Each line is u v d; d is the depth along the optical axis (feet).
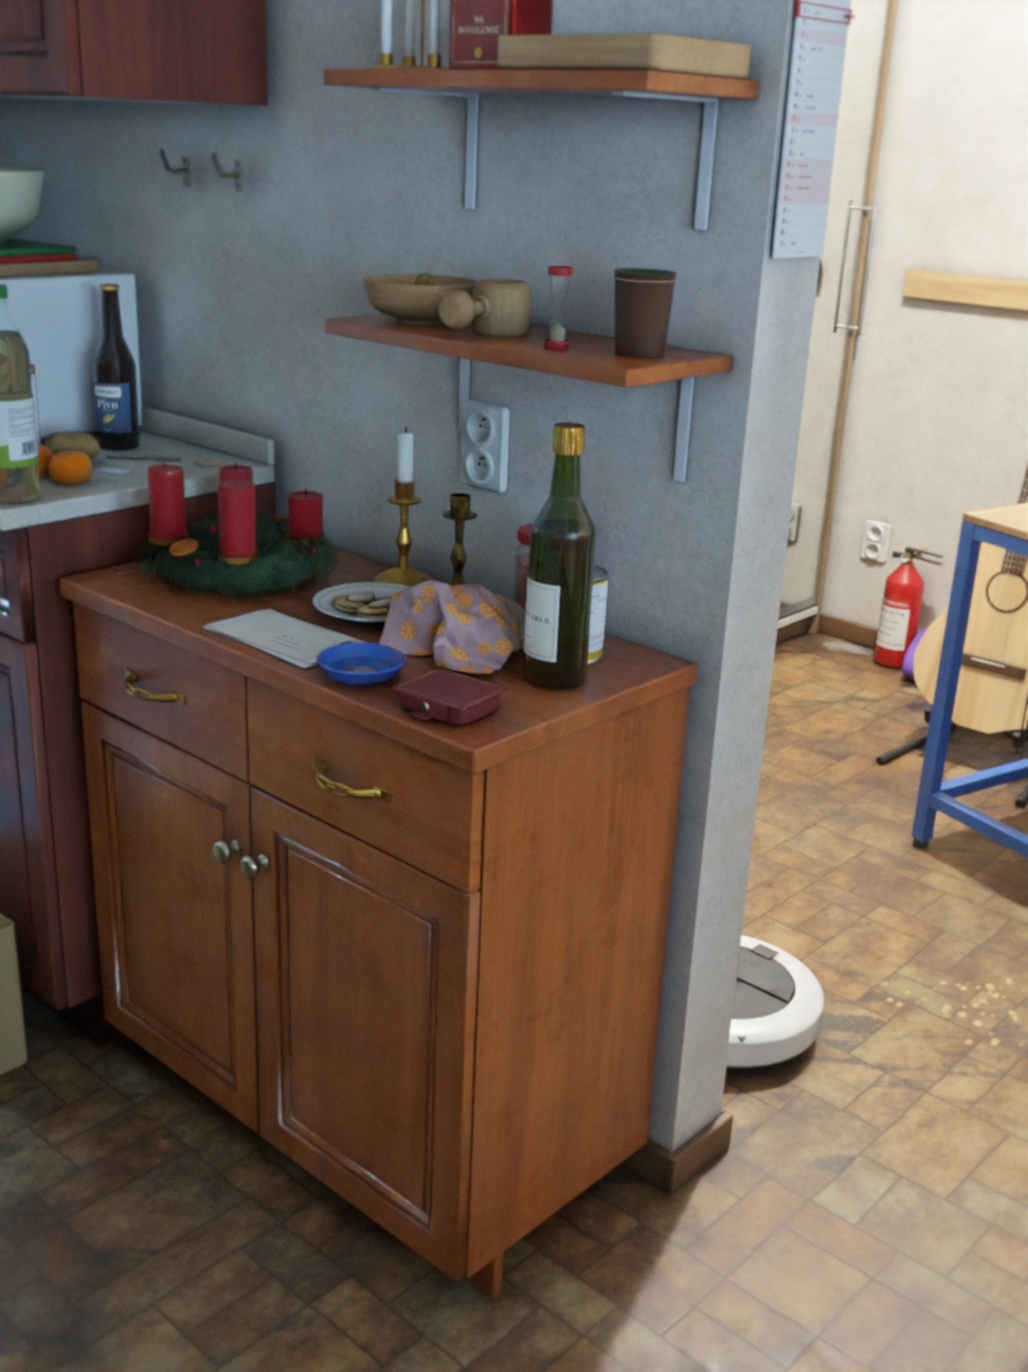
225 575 6.260
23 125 8.241
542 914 5.481
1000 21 11.797
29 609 6.502
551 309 5.913
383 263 6.516
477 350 5.364
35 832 6.923
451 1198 5.642
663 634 5.928
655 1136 6.697
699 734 5.928
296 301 6.990
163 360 7.865
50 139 8.089
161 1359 5.659
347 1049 5.922
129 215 7.753
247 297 7.238
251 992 6.294
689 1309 6.007
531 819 5.256
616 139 5.491
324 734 5.467
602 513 5.994
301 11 6.481
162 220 7.564
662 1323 5.930
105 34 6.002
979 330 12.554
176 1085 7.267
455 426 6.457
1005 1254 6.376
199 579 6.272
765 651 5.989
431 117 6.105
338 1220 6.416
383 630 5.768
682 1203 6.604
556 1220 6.469
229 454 7.495
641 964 6.147
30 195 7.486
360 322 5.836
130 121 7.544
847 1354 5.815
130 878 6.834
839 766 11.316
